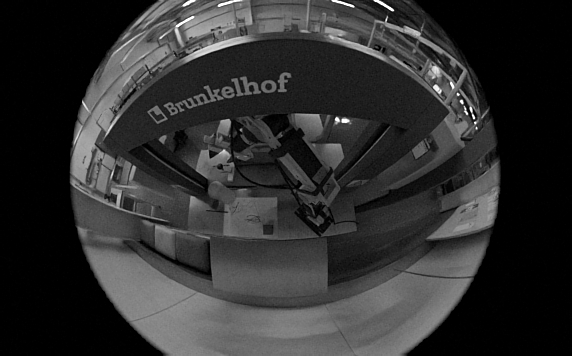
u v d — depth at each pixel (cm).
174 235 80.3
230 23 391.1
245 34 146.6
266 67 11.5
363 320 25.5
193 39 412.1
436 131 20.0
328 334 23.3
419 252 58.4
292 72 12.3
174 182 47.7
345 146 190.1
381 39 135.4
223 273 55.5
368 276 59.9
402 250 81.9
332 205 72.1
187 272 60.6
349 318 31.7
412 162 35.3
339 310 42.5
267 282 54.8
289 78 13.1
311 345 17.4
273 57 10.3
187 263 70.9
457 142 11.6
